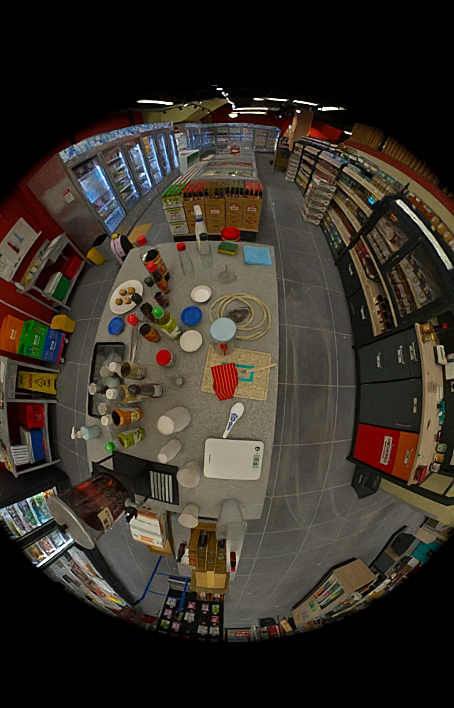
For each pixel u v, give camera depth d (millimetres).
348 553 948
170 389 596
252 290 672
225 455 539
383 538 906
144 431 559
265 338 634
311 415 1427
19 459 512
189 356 618
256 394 592
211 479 536
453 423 385
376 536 965
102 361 608
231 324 488
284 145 1612
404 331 813
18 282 694
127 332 635
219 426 575
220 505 513
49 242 933
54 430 1317
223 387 578
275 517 1221
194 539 574
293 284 1674
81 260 1693
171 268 694
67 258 1420
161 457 428
